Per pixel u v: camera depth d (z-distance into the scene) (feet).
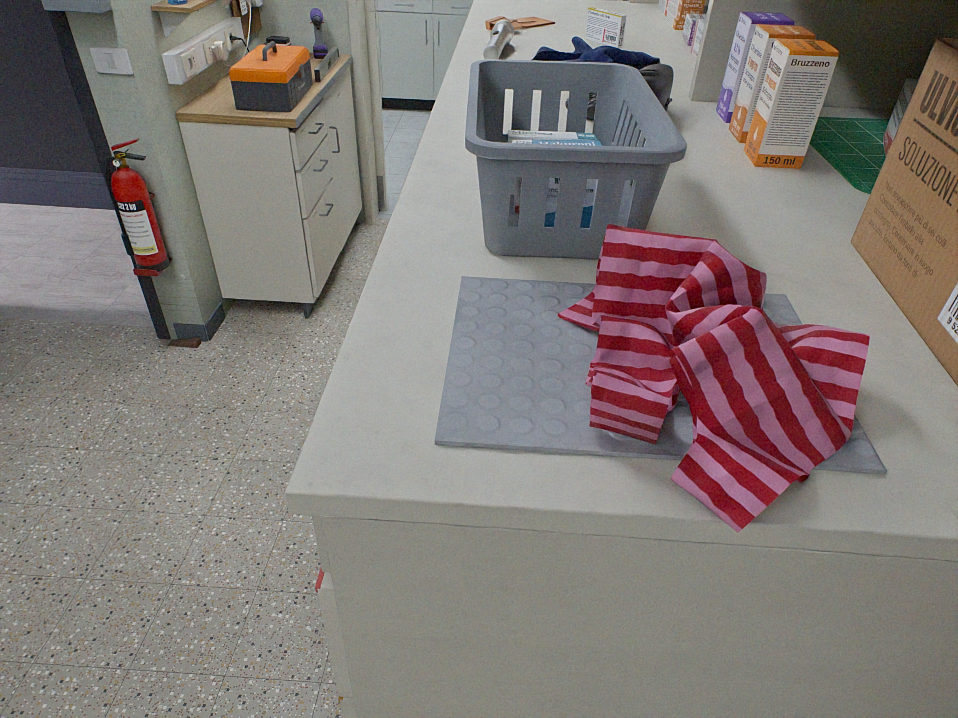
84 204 12.473
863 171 2.850
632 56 4.031
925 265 1.881
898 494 1.412
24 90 11.314
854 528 1.336
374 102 11.585
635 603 1.530
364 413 1.560
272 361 9.038
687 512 1.354
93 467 7.434
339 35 10.465
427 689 1.840
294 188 8.589
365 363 1.710
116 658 5.729
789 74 2.652
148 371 8.789
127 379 8.647
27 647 5.788
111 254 11.195
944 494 1.417
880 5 3.297
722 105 3.388
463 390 1.614
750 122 3.049
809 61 2.619
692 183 2.718
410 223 2.354
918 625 1.511
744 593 1.480
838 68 3.480
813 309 1.982
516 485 1.397
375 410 1.569
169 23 7.670
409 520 1.396
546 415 1.551
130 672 5.637
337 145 9.808
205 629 5.956
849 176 2.801
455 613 1.601
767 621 1.540
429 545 1.444
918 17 3.320
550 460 1.458
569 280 2.074
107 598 6.172
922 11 3.304
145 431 7.904
